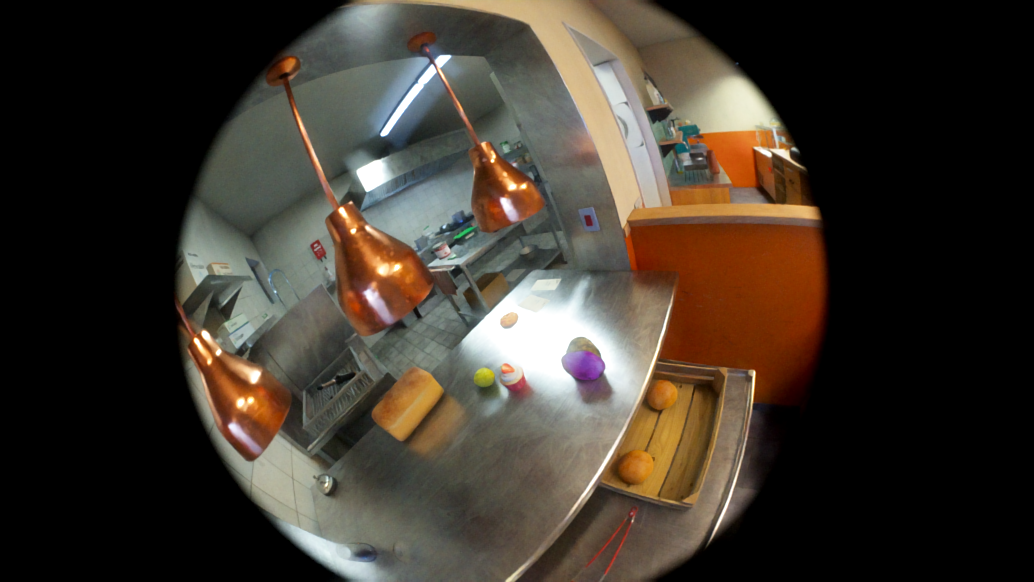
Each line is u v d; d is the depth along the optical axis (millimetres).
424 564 253
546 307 896
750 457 560
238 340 614
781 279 459
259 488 295
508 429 530
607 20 1308
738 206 535
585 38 748
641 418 533
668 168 1771
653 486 360
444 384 768
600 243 859
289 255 2800
